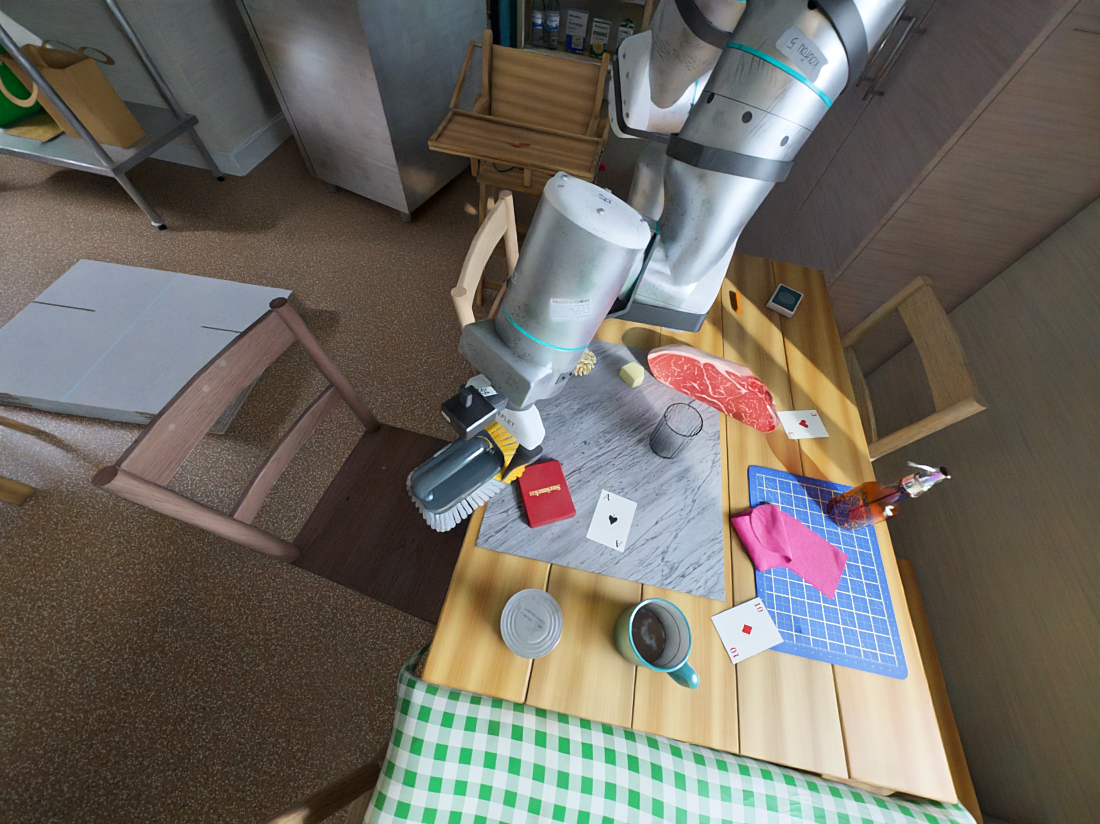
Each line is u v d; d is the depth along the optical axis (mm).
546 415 749
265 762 1009
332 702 1082
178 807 955
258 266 1891
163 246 1899
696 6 436
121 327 1517
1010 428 950
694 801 478
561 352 376
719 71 331
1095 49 701
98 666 1076
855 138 1181
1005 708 848
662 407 783
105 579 1180
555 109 1415
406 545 882
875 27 290
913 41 1020
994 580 916
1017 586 871
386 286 1903
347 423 1514
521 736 492
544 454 707
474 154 1168
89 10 1709
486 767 471
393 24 1551
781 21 292
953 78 865
